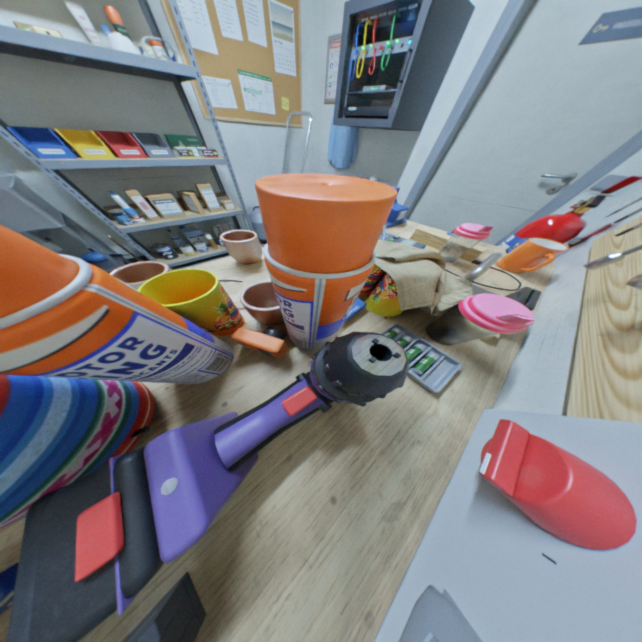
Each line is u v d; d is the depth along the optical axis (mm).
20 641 60
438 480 169
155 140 1155
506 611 66
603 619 54
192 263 1783
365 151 1540
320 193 66
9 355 70
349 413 205
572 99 865
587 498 67
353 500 156
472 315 205
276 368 239
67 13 797
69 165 912
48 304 70
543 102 918
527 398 201
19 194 869
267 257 103
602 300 229
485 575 76
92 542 72
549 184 1072
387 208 73
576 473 73
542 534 75
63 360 85
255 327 286
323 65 1344
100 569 71
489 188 1252
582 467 75
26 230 962
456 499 110
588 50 775
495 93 993
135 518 81
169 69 876
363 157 1583
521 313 197
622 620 52
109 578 70
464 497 108
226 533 140
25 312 66
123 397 159
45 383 117
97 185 1219
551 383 196
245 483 160
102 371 105
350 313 291
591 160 935
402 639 70
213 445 124
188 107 1196
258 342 214
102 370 105
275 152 1716
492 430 133
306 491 159
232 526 142
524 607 64
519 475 84
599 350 172
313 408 143
